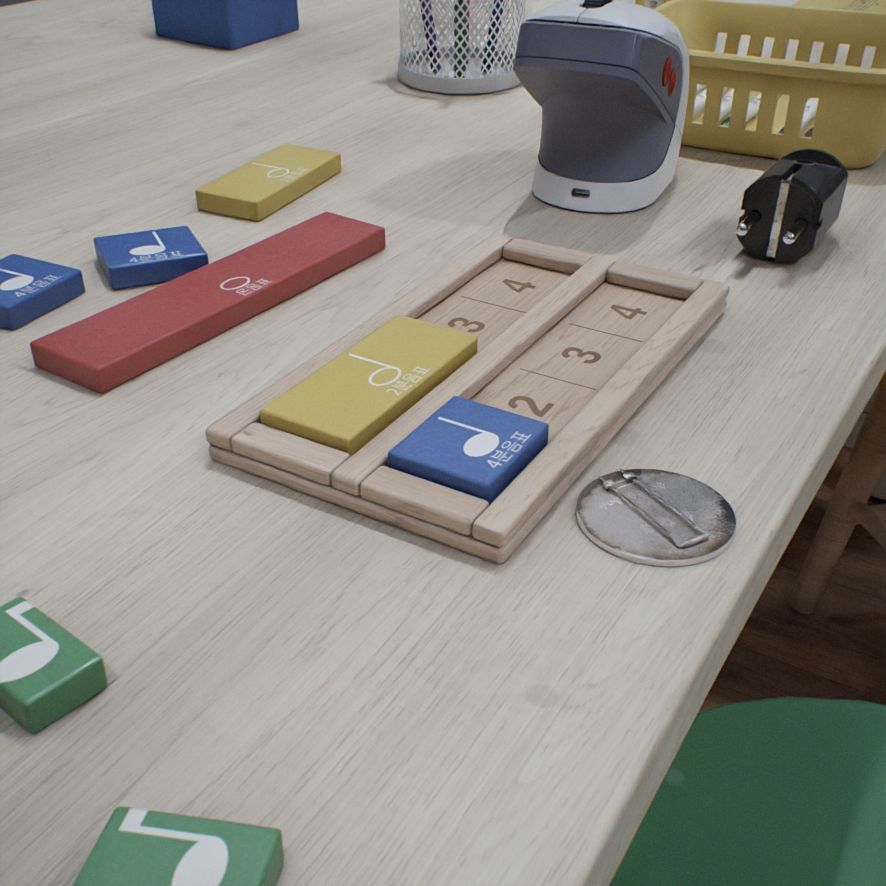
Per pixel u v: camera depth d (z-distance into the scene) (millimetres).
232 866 209
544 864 221
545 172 531
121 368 378
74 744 246
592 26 456
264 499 324
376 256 477
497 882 217
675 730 262
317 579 293
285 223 509
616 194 517
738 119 578
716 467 339
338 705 255
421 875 218
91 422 360
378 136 619
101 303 435
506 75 692
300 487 324
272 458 325
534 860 221
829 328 419
